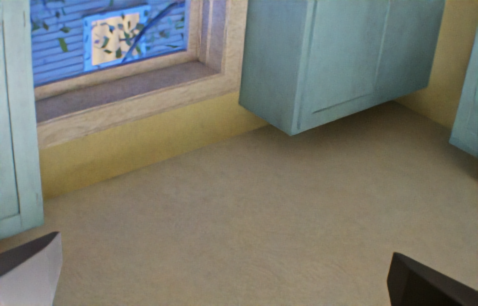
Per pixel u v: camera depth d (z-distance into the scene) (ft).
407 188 8.477
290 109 8.270
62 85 7.674
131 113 7.857
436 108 10.084
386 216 7.914
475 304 0.453
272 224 7.612
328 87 8.399
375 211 7.986
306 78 8.019
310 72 7.994
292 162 8.797
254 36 8.389
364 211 7.969
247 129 9.386
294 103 8.183
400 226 7.761
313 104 8.311
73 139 7.460
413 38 9.239
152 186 8.069
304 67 7.983
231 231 7.443
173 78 8.316
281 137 9.342
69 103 7.550
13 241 6.960
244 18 8.313
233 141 9.142
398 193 8.361
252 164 8.676
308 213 7.849
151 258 6.939
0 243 6.909
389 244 7.451
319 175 8.578
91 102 7.609
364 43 8.479
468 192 8.508
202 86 8.408
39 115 7.259
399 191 8.403
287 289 6.698
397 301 0.564
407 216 7.945
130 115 7.859
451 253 7.382
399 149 9.328
